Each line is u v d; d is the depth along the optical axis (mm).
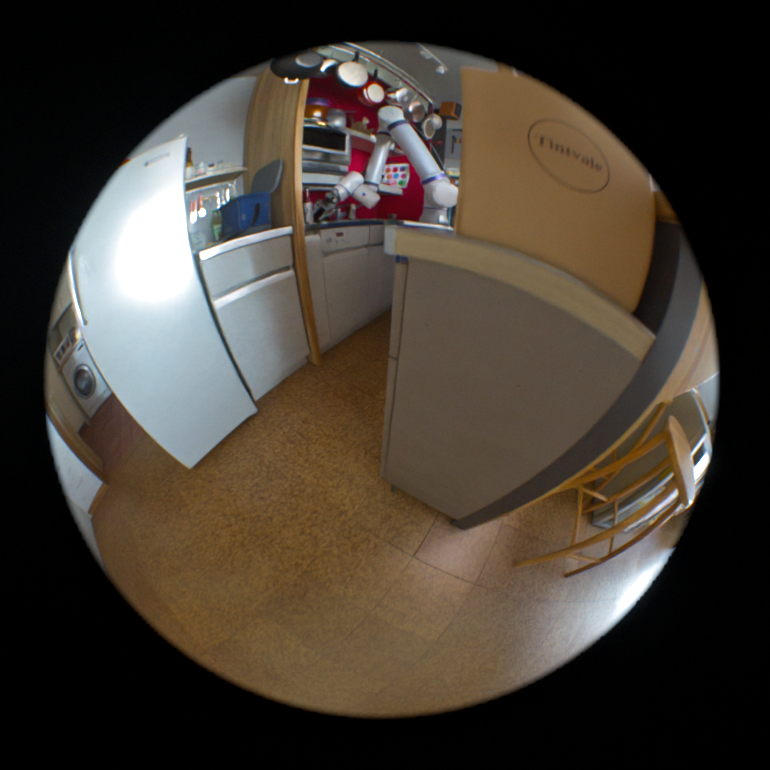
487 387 277
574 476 247
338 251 1127
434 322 270
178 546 423
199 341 621
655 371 91
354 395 1210
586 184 67
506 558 552
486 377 269
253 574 472
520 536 613
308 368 1369
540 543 562
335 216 1376
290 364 1208
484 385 278
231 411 885
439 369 311
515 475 338
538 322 185
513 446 304
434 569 563
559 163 71
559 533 569
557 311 164
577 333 159
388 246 238
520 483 341
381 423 1075
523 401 251
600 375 158
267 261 779
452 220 1450
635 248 66
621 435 156
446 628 354
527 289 176
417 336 300
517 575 478
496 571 517
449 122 791
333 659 230
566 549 338
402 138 580
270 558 546
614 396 151
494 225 175
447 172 1178
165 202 222
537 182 108
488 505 458
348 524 701
